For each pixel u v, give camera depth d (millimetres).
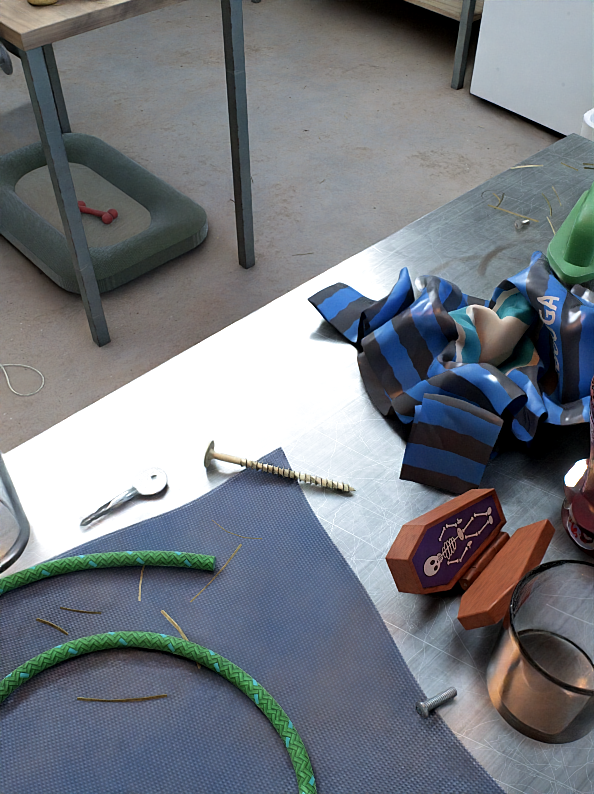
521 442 612
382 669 488
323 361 683
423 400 568
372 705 473
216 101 2956
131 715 469
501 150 2695
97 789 439
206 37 3386
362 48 3296
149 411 643
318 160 2647
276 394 656
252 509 574
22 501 580
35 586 529
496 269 773
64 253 2125
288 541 554
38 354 1989
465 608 481
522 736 460
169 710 471
